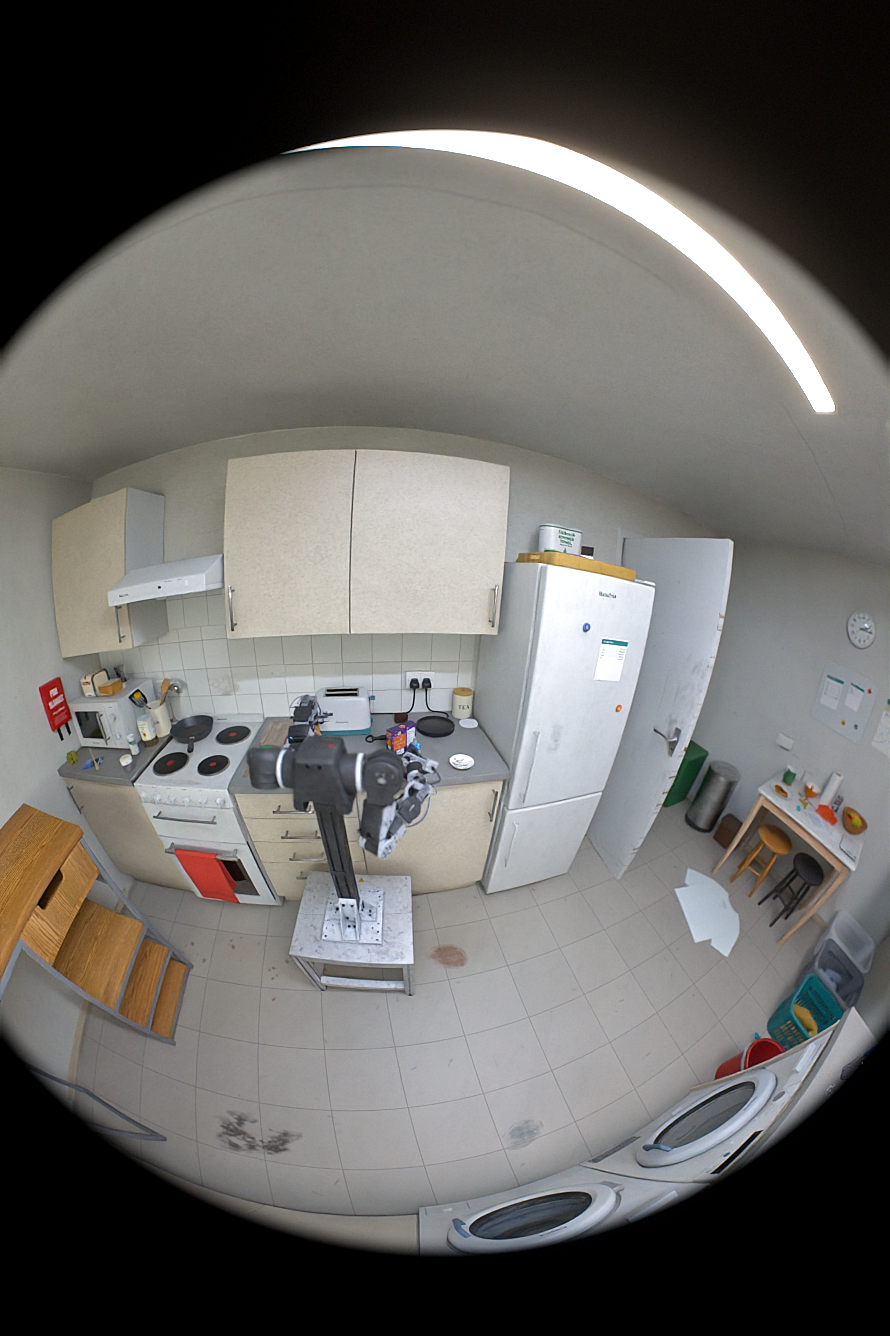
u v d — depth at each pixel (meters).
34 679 0.603
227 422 0.809
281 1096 0.410
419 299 0.344
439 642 1.581
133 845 0.985
